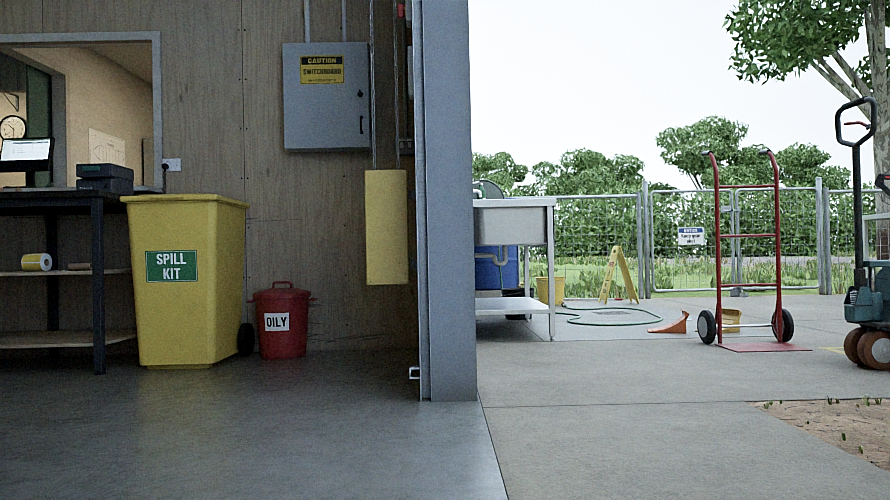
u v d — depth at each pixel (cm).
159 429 201.8
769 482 144.6
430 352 231.3
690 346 350.6
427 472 156.3
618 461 161.4
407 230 253.6
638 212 706.6
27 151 359.3
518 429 192.8
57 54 475.7
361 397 241.4
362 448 177.1
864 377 257.7
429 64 232.4
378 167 367.9
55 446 185.6
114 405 237.1
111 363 336.0
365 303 367.0
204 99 367.5
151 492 146.9
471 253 231.8
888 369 270.9
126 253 366.1
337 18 368.6
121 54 538.0
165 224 306.7
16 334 346.4
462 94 232.4
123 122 573.8
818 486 141.6
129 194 338.9
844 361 294.6
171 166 365.9
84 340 312.8
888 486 140.7
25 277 365.5
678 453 166.7
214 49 367.8
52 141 360.5
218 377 289.1
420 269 237.8
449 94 232.3
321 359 333.8
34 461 171.9
